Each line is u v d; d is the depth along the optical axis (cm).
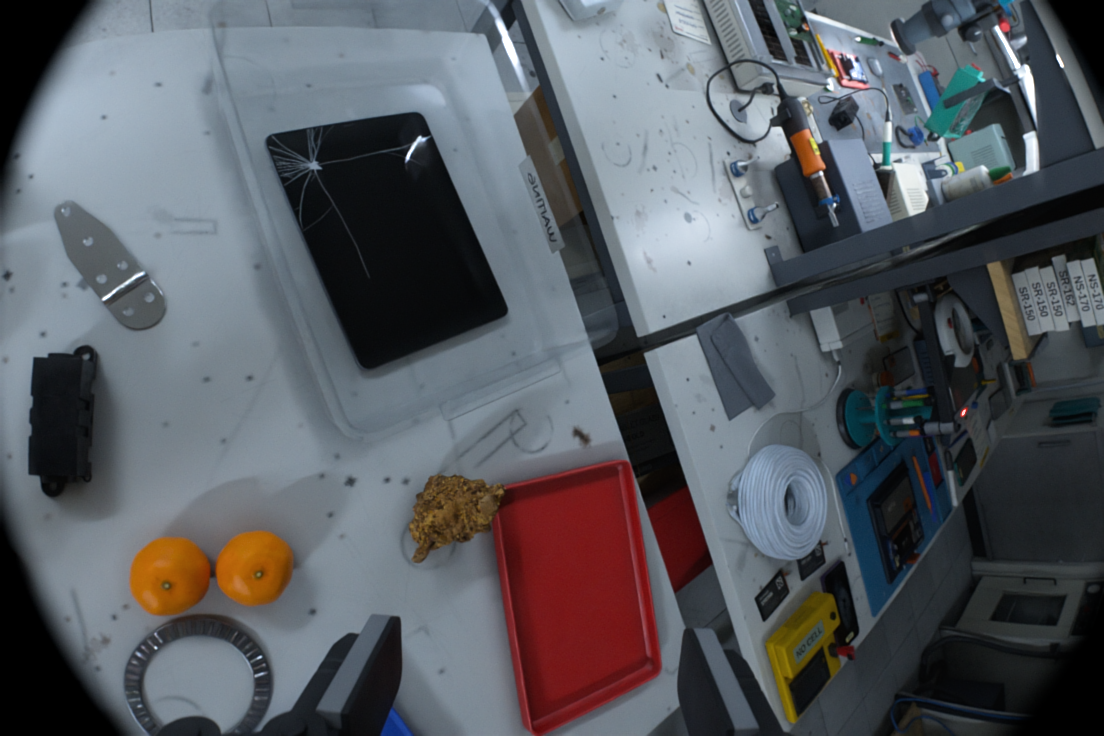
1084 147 51.3
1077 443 234.8
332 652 11.4
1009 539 275.4
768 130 98.5
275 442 43.7
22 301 34.5
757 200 92.6
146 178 41.2
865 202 89.7
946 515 113.4
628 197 74.9
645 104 80.8
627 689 55.6
